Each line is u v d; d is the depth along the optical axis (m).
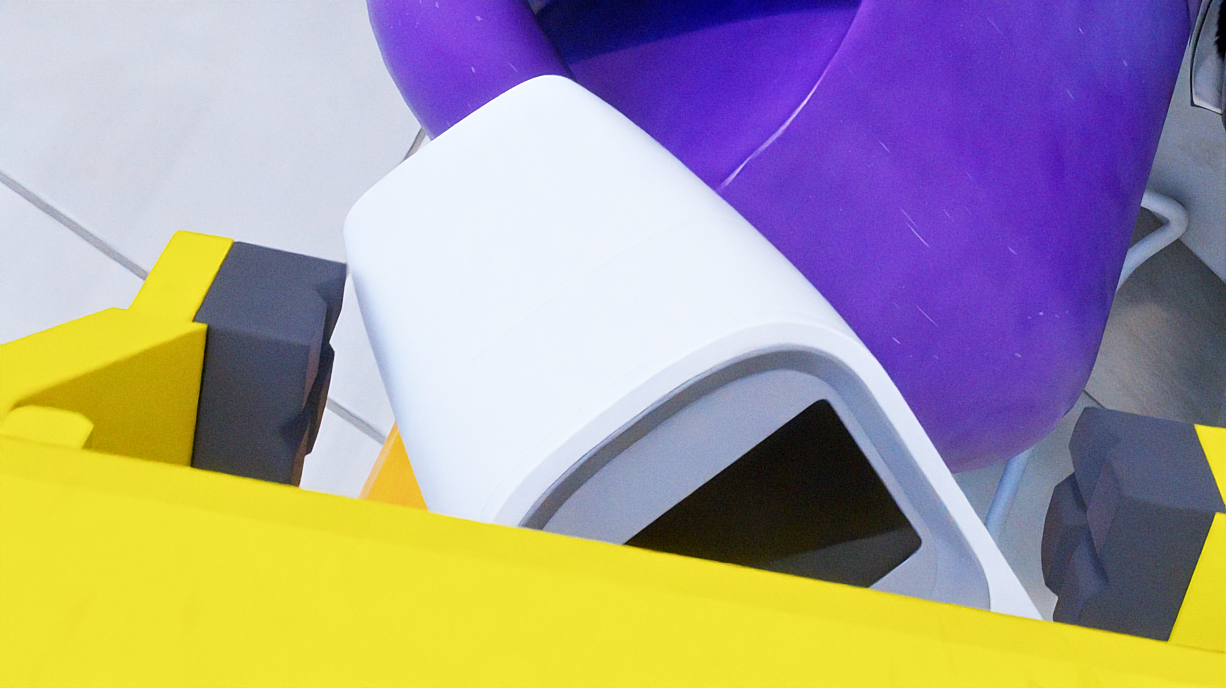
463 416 0.153
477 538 0.123
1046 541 0.182
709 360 0.149
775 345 0.150
